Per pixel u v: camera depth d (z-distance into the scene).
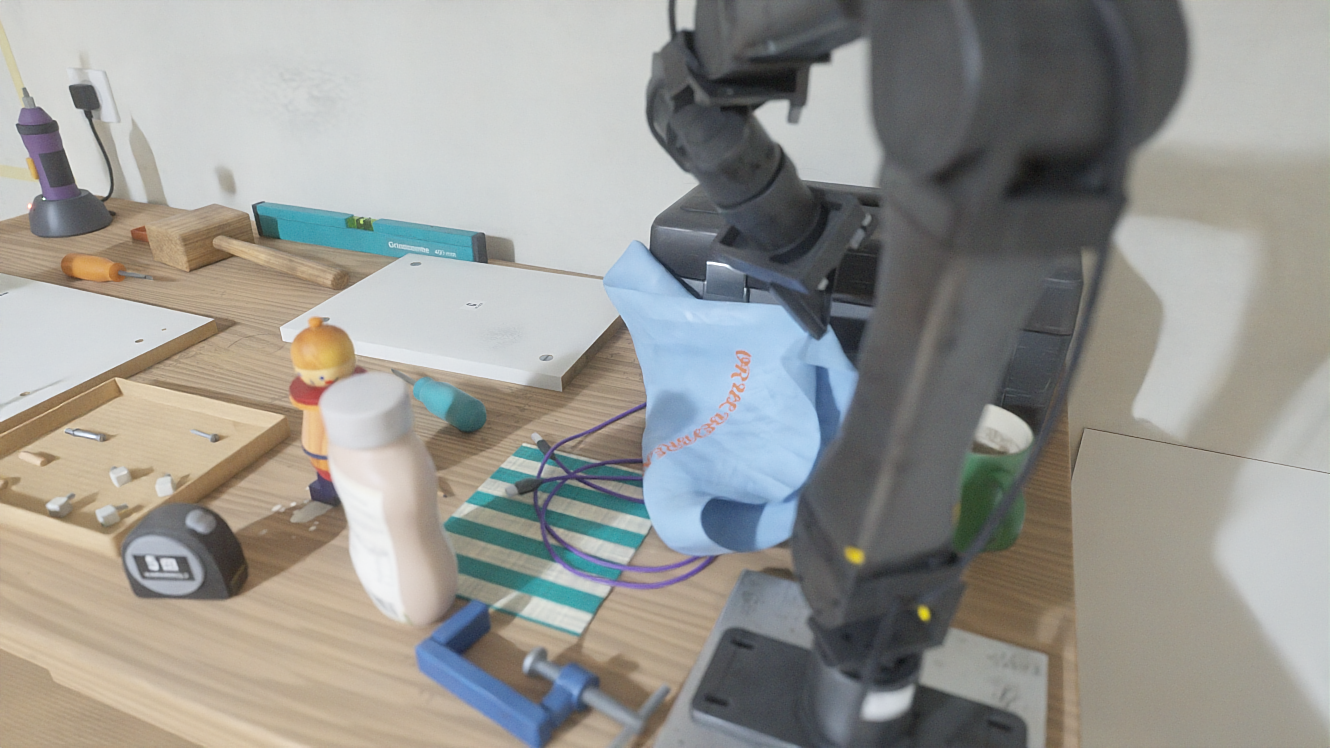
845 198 0.580
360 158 1.256
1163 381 0.962
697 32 0.522
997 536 0.650
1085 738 1.121
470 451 0.779
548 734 0.501
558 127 1.108
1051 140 0.276
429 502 0.526
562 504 0.706
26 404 0.817
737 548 0.628
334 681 0.545
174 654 0.565
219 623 0.590
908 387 0.347
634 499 0.707
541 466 0.740
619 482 0.734
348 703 0.530
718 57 0.496
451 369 0.914
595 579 0.622
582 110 1.084
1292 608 0.986
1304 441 0.934
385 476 0.508
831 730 0.467
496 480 0.736
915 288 0.324
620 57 1.033
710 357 0.764
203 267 1.183
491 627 0.587
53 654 0.576
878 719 0.451
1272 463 0.954
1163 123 0.286
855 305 0.776
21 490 0.719
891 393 0.354
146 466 0.750
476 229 1.234
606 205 1.133
